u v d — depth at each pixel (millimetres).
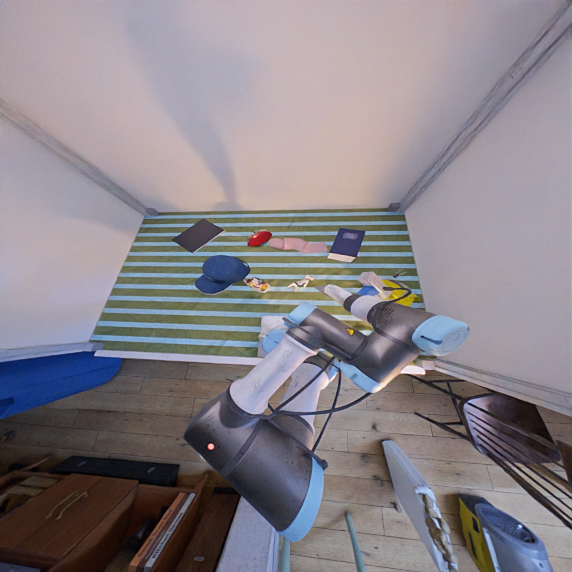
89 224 628
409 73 355
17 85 395
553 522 996
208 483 1163
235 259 631
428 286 588
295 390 277
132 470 1153
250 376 204
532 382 318
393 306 223
